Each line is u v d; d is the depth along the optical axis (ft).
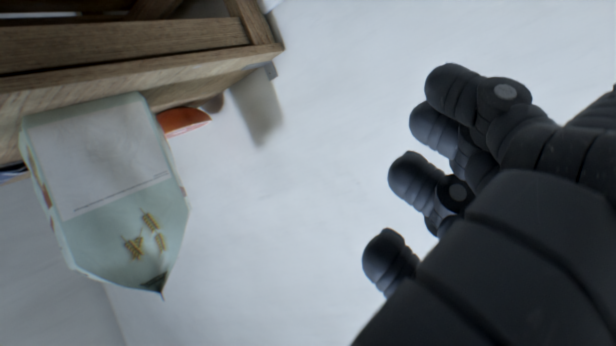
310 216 1.912
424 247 1.580
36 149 1.135
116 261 1.181
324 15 1.624
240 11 1.680
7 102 0.998
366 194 1.691
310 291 2.024
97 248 1.155
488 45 1.283
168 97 1.679
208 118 1.992
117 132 1.285
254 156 2.055
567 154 0.165
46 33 1.101
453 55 1.355
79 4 1.880
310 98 1.758
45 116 1.177
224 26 1.605
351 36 1.571
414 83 1.458
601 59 1.118
